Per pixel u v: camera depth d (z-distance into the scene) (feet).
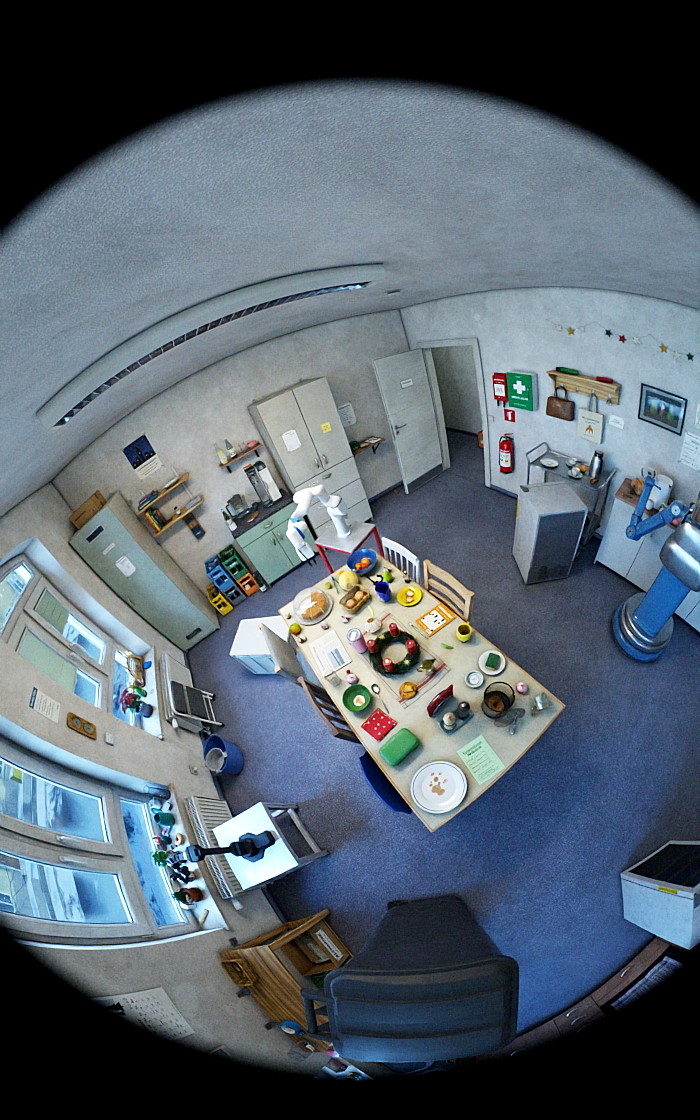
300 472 9.557
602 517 7.789
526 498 6.832
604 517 7.708
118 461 6.790
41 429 1.856
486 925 2.437
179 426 7.510
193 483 8.857
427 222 1.217
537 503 6.511
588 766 4.259
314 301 4.072
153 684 6.829
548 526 6.457
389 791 3.916
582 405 6.070
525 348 6.286
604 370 4.668
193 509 9.339
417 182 0.552
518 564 8.653
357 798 5.481
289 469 9.272
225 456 8.705
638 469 5.589
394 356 9.151
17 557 3.729
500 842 3.873
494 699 4.052
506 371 7.529
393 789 4.113
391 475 13.625
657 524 4.177
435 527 11.229
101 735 3.696
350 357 9.268
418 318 8.501
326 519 11.212
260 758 6.693
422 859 4.089
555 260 1.867
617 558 6.736
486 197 0.642
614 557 6.832
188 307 1.839
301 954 2.226
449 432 17.744
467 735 3.926
